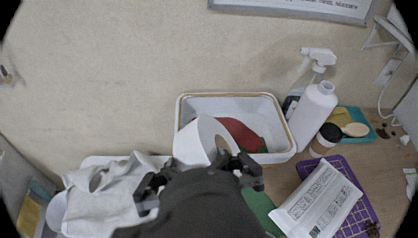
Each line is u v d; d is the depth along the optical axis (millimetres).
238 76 599
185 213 100
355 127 590
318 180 465
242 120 638
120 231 109
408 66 573
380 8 431
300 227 392
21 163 892
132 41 496
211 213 97
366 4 419
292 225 403
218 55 541
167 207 122
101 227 626
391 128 652
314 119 453
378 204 463
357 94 676
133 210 647
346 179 489
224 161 223
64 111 676
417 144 602
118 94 631
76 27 452
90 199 719
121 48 508
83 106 663
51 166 993
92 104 658
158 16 452
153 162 805
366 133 581
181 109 590
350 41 513
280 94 664
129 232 105
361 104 719
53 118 701
